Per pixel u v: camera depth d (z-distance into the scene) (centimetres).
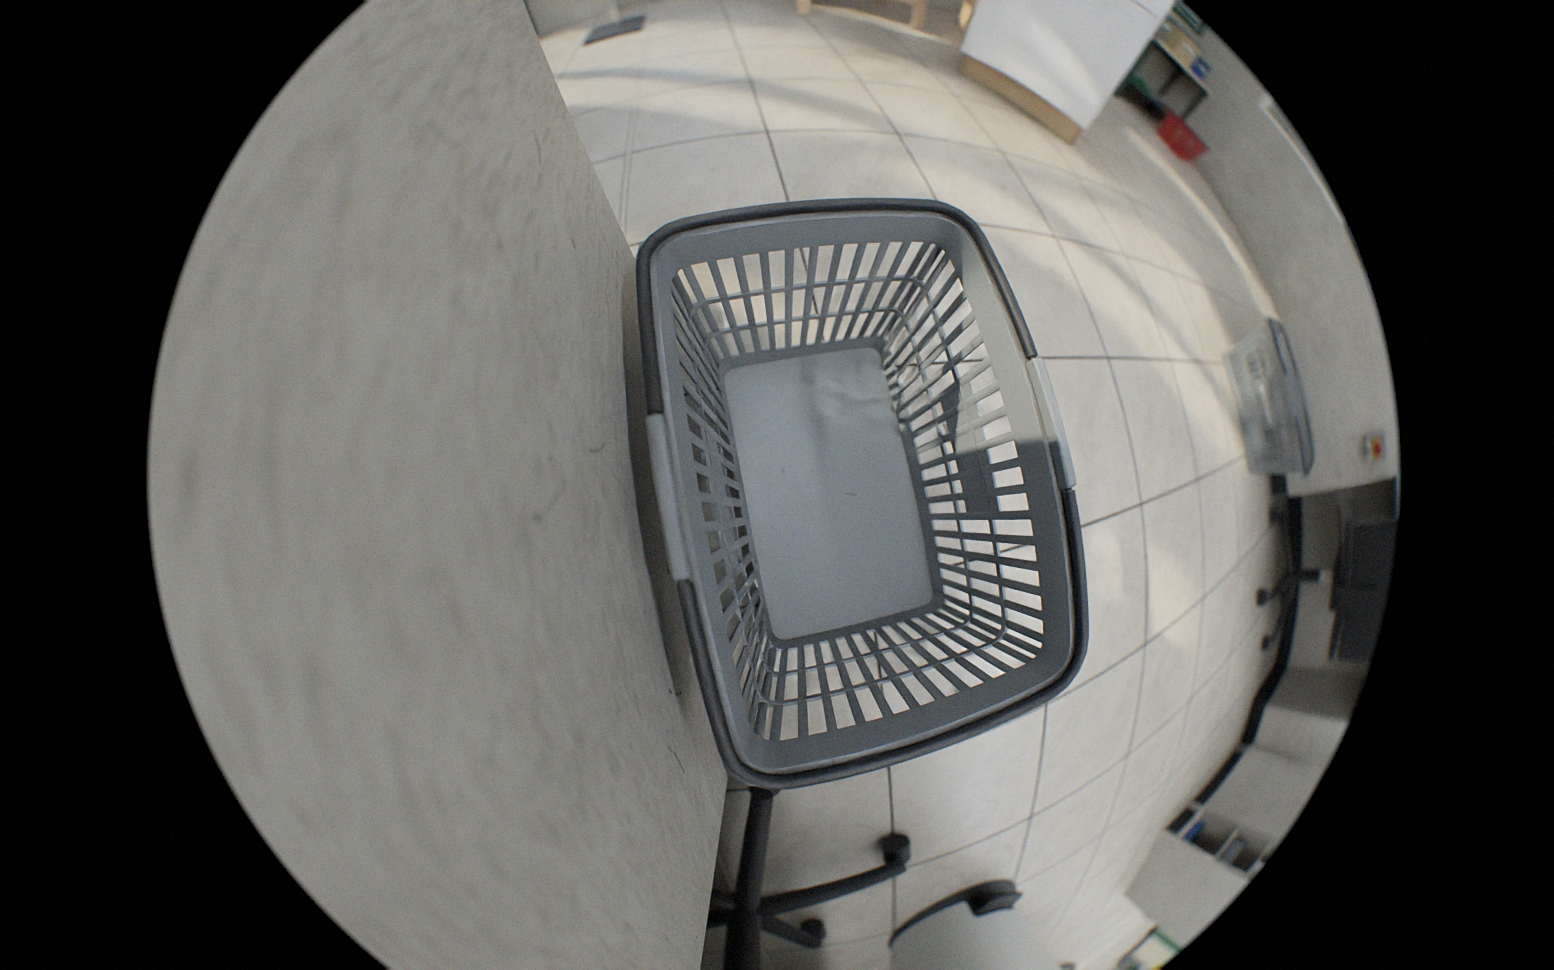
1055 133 67.9
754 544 50.6
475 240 10.1
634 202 57.9
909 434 51.0
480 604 9.7
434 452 8.7
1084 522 52.4
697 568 26.2
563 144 16.5
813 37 70.5
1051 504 27.9
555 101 13.9
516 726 9.4
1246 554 52.5
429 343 8.4
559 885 6.7
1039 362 27.2
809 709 48.4
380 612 5.6
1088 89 41.1
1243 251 76.0
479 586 9.9
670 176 58.9
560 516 16.6
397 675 5.4
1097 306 58.2
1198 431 55.9
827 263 56.6
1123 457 54.1
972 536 40.3
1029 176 62.8
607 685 17.3
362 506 5.6
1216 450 55.7
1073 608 26.2
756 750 26.0
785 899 34.3
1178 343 58.8
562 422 18.1
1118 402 55.5
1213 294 63.8
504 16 5.2
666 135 60.8
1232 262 70.5
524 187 13.1
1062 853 42.5
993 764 47.0
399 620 6.1
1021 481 53.0
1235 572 51.7
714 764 33.5
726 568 34.1
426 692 6.2
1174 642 49.6
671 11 76.1
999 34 43.3
